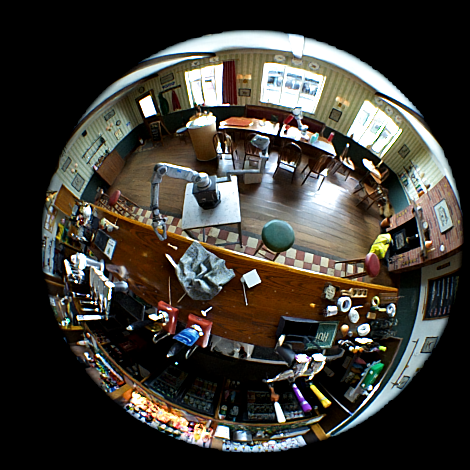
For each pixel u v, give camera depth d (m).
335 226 2.139
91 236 0.754
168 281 0.779
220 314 0.743
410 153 0.958
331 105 1.416
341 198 2.363
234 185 1.222
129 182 2.298
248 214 2.103
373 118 1.092
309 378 0.372
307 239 2.029
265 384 1.260
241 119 1.980
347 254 1.990
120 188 2.244
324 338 0.694
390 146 1.375
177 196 2.162
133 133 2.264
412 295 1.131
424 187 0.881
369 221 2.261
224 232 1.993
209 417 0.351
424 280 0.874
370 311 0.754
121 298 0.719
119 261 0.776
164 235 0.739
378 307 0.711
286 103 1.874
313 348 0.669
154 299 0.728
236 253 0.867
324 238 2.053
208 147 2.155
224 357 1.416
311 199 2.276
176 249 0.850
